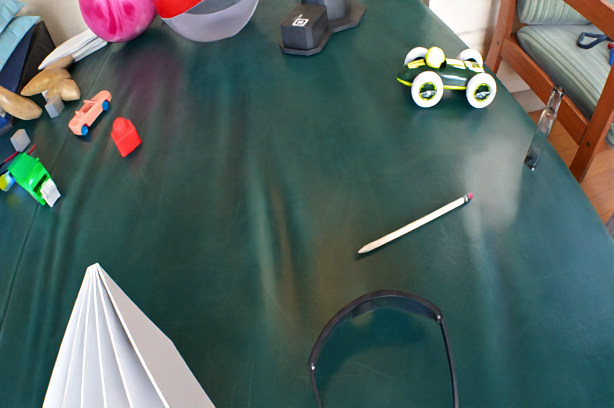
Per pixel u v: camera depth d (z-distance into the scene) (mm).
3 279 442
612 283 303
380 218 420
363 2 828
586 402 239
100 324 211
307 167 491
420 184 443
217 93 646
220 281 398
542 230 369
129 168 552
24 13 1140
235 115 598
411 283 362
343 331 342
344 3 735
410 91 565
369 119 533
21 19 836
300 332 349
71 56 933
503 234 379
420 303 316
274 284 386
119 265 430
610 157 1035
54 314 395
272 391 313
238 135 563
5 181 580
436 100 518
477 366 294
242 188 485
